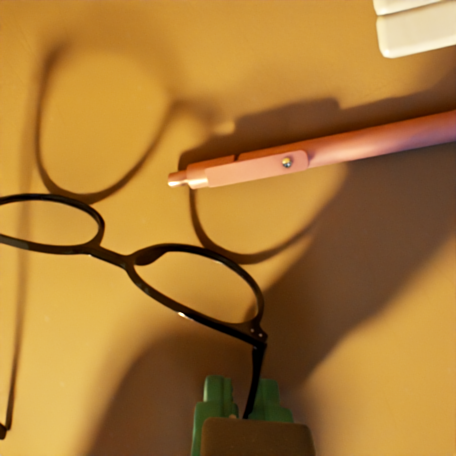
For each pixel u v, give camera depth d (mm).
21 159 304
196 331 305
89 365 330
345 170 260
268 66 256
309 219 271
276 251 280
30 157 302
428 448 287
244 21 253
